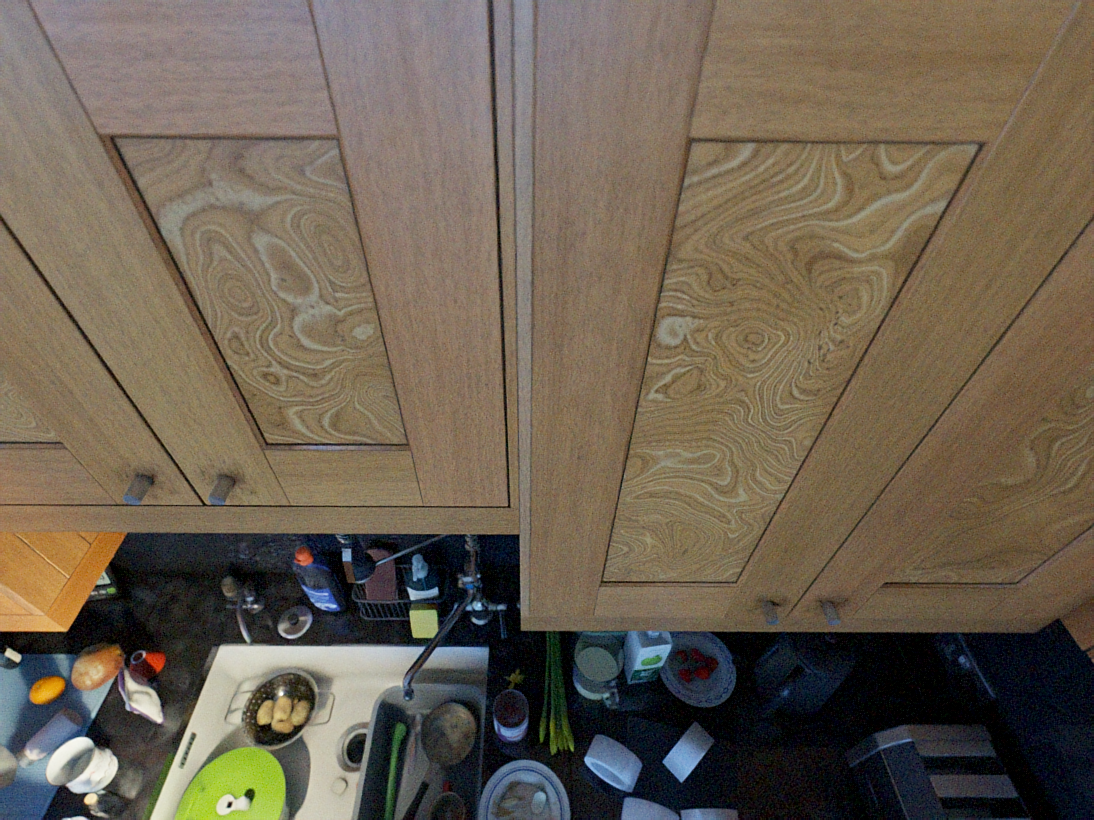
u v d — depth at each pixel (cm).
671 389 56.8
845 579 83.8
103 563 105.7
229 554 141.0
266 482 66.8
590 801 111.9
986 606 90.3
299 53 35.0
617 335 50.9
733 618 94.5
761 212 43.3
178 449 62.5
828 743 119.7
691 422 60.3
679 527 75.1
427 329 50.4
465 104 37.1
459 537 135.1
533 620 95.1
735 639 135.8
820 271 47.0
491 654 132.7
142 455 63.2
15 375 54.5
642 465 65.6
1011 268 45.9
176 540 136.2
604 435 60.7
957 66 35.5
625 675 129.5
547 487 67.4
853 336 51.9
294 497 69.0
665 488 68.8
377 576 136.4
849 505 70.1
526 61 35.3
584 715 123.3
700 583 85.9
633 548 78.9
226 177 41.4
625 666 128.8
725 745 119.0
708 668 129.1
